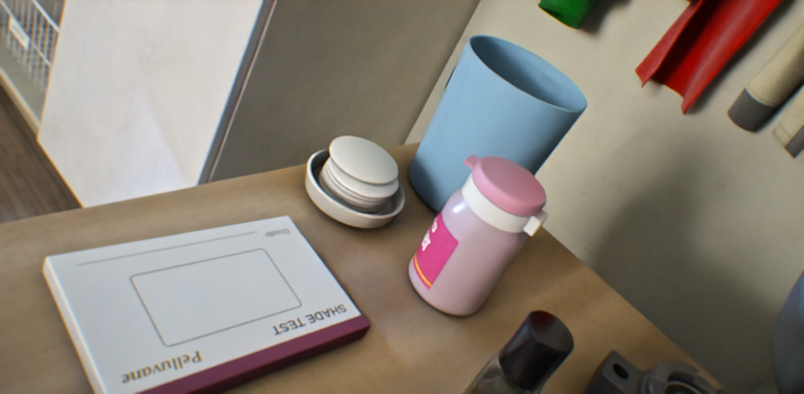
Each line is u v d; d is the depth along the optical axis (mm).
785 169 985
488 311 474
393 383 379
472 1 1253
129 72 1102
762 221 1014
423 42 1222
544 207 1244
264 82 975
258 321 357
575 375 460
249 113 996
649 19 1081
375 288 439
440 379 398
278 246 413
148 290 341
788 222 992
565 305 526
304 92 1060
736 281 1048
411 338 416
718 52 973
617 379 429
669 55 1062
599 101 1151
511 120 492
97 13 1143
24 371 289
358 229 484
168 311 336
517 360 313
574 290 551
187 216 414
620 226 1156
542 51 1206
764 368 1039
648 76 1022
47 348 302
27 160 1417
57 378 293
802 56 873
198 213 421
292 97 1046
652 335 549
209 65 962
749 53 996
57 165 1316
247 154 1058
